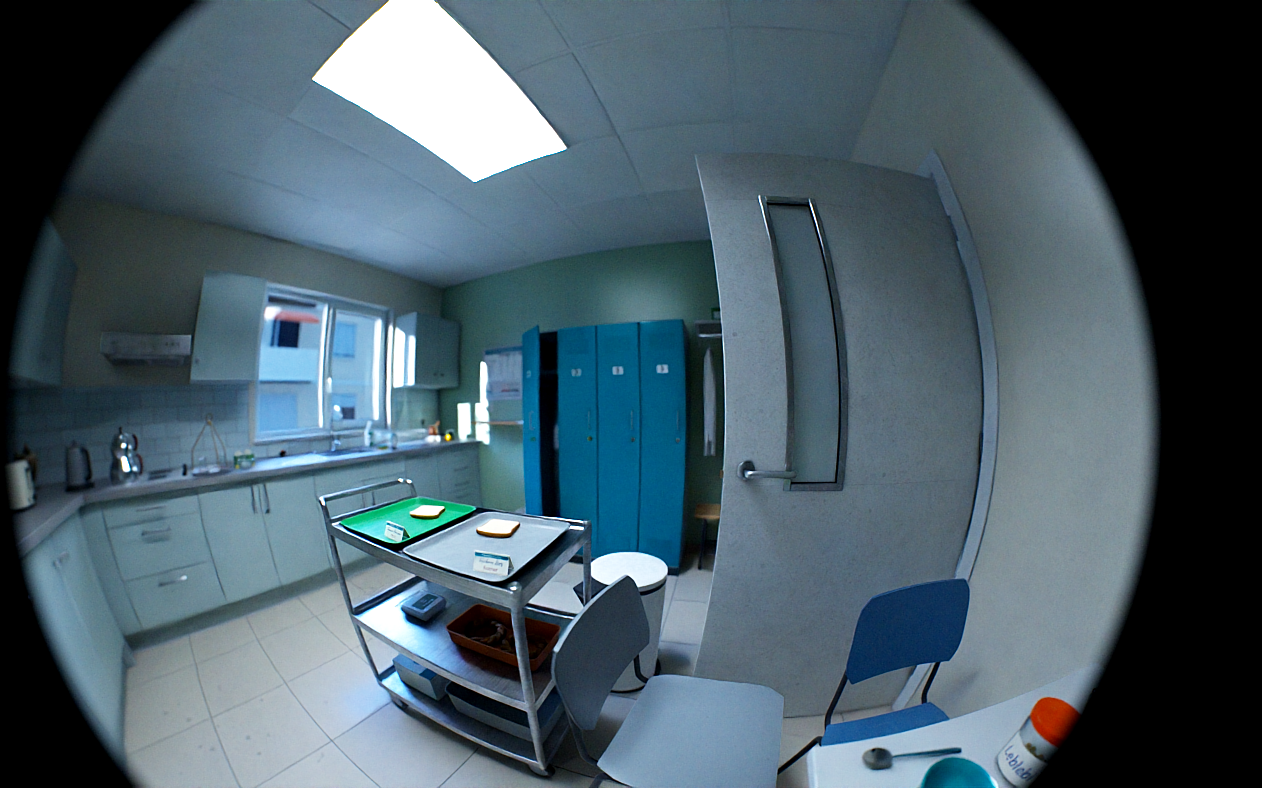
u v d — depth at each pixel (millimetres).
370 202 1541
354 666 1025
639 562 1234
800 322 763
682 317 2517
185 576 680
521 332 3073
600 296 2763
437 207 1809
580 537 868
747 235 776
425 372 2921
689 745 475
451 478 2943
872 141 676
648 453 2186
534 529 964
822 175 641
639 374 2179
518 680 689
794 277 755
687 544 2592
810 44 387
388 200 1582
